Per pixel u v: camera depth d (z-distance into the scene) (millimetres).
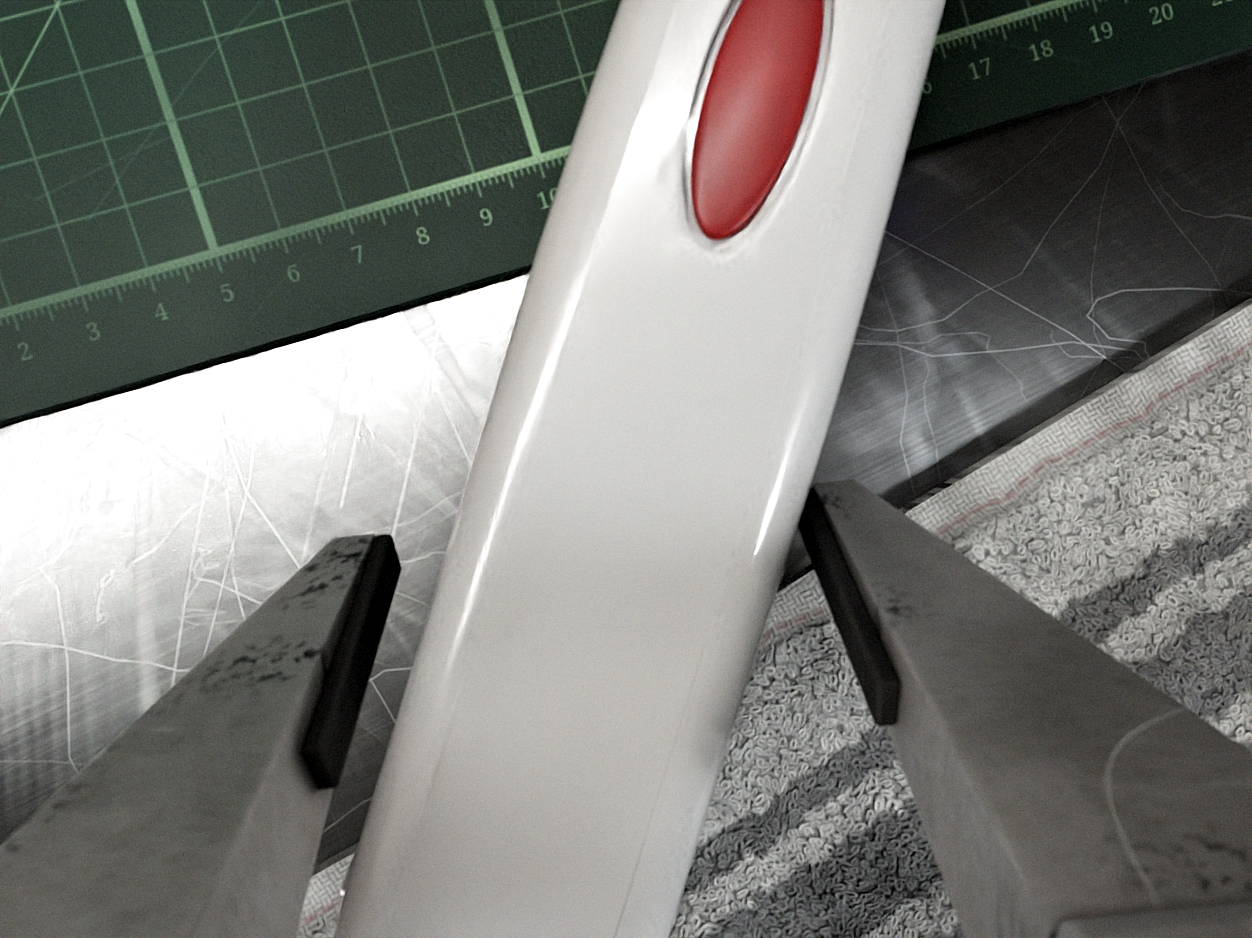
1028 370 134
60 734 127
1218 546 132
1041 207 134
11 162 122
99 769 69
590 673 79
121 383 124
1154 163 135
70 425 126
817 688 129
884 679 73
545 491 78
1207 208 135
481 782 79
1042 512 130
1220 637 132
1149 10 131
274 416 128
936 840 68
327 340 128
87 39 123
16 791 126
